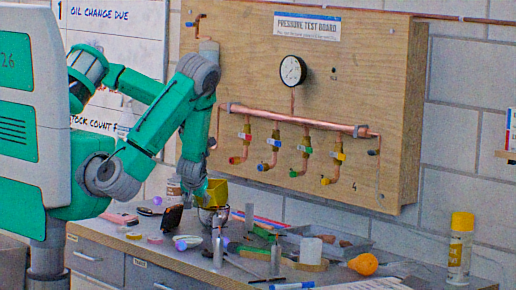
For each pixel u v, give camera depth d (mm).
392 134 3317
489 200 3239
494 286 3211
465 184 3300
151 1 4324
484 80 3221
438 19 3327
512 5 3130
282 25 3627
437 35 3337
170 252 3412
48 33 2903
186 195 3477
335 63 3467
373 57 3350
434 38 3344
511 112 2968
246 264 3315
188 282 3346
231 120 3845
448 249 3364
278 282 3139
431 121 3378
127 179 2994
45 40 2909
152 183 4428
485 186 3246
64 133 2969
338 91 3466
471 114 3265
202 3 3914
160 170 4384
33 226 3104
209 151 3944
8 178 3148
